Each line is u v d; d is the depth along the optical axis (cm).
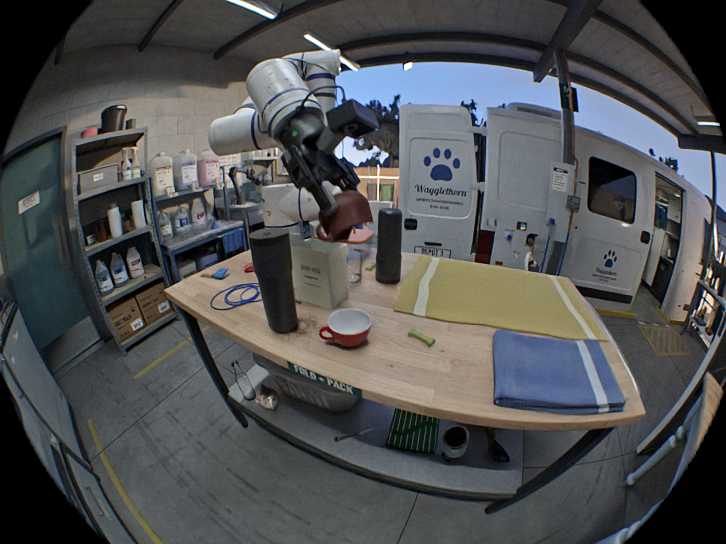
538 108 195.5
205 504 49.1
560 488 48.5
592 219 167.1
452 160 224.5
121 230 119.1
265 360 92.3
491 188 216.7
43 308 55.2
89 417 52.5
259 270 43.0
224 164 245.6
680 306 112.8
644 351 104.7
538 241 211.9
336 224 31.0
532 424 26.5
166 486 47.8
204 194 225.9
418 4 122.3
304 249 57.4
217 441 85.4
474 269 82.3
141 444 62.6
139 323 141.2
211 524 40.0
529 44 133.4
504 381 32.7
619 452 44.7
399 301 62.4
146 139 117.3
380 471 61.4
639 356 103.1
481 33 150.8
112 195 123.9
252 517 51.4
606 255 169.3
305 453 89.5
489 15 113.8
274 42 185.3
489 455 61.4
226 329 49.7
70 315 89.1
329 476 78.8
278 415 82.0
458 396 34.0
